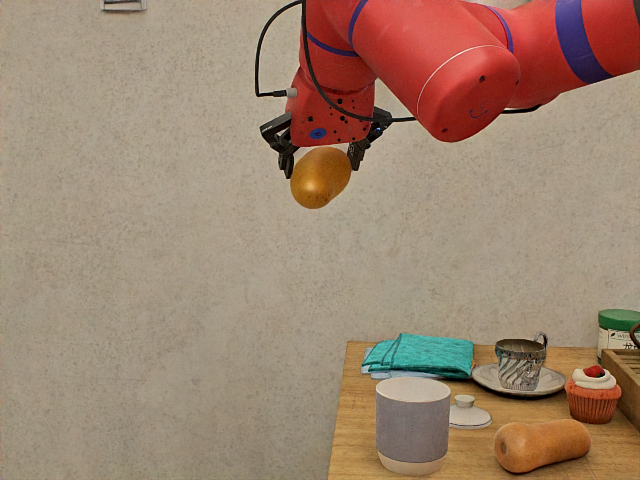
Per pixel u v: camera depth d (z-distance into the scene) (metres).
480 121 0.698
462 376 1.216
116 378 1.519
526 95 0.781
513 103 0.792
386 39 0.683
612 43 0.692
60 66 1.437
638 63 0.702
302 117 0.882
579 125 1.379
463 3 0.701
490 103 0.682
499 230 1.417
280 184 1.437
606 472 0.907
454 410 1.059
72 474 1.557
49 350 1.522
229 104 1.422
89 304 1.501
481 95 0.662
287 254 1.455
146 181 1.456
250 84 1.414
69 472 1.557
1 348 1.529
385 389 0.943
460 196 1.414
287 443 1.511
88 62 1.432
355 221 1.436
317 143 0.927
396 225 1.431
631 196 1.390
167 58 1.419
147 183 1.456
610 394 1.036
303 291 1.463
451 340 1.346
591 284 1.419
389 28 0.680
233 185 1.444
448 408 0.899
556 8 0.723
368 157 1.417
